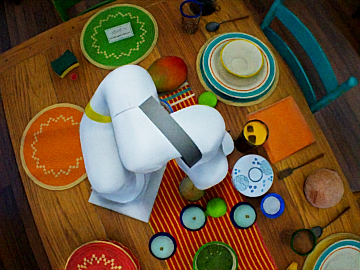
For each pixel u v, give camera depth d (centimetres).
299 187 79.6
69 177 80.1
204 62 86.5
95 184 51.9
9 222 148.9
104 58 89.4
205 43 90.4
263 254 75.0
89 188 80.0
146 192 78.4
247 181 70.7
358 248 72.5
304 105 85.7
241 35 89.0
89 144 52.9
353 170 155.1
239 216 73.6
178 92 86.6
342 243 72.9
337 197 67.8
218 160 48.2
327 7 184.0
